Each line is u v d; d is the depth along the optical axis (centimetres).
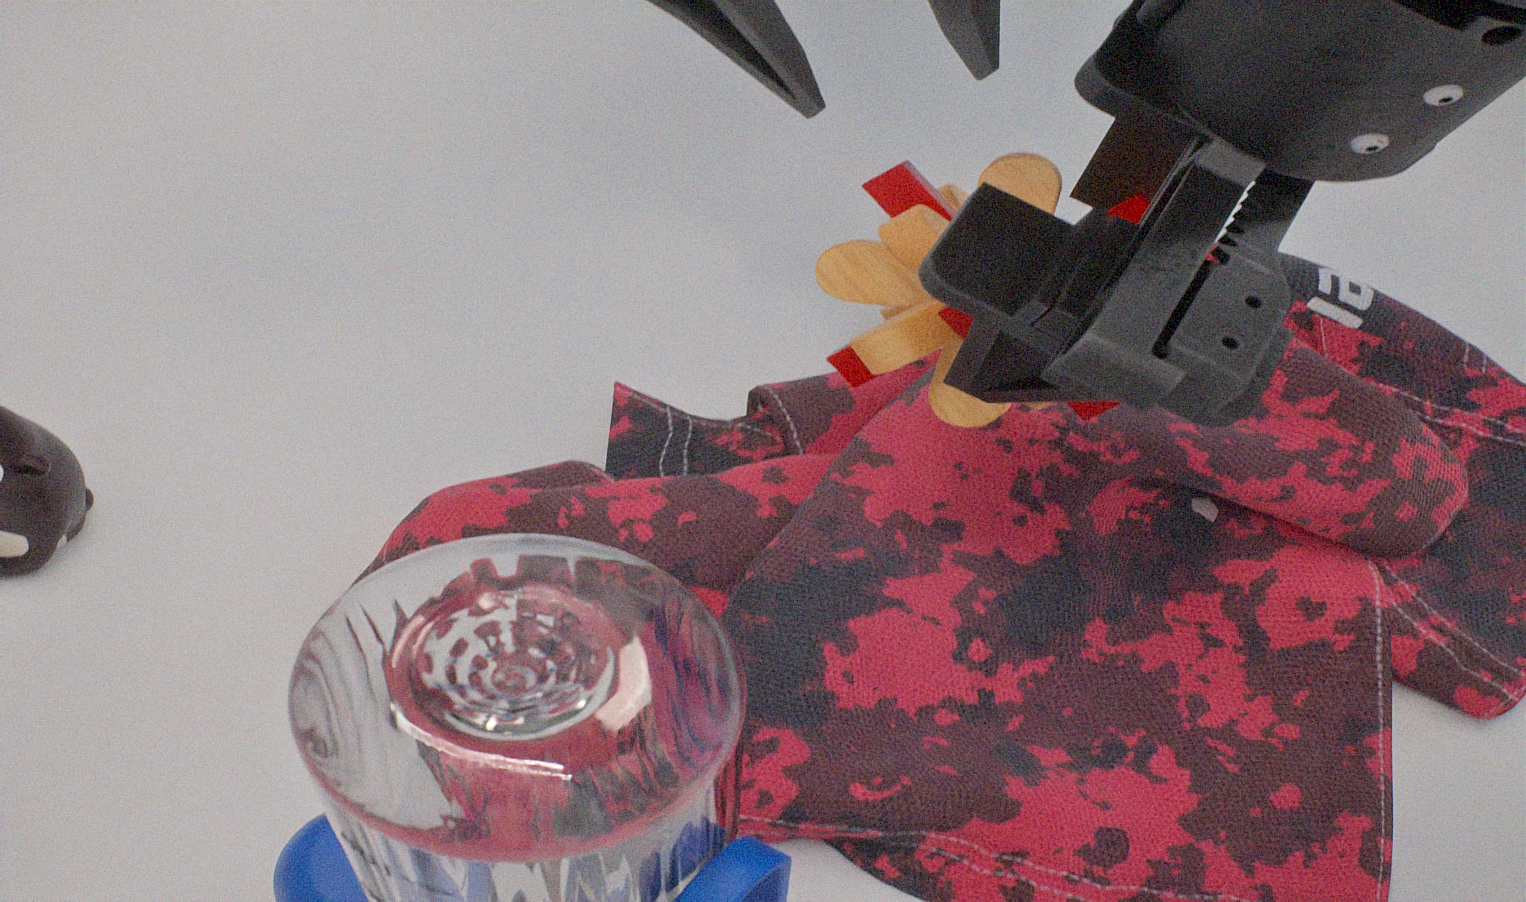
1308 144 39.7
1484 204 71.1
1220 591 61.2
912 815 56.0
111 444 64.5
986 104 73.2
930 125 72.6
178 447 64.5
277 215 69.8
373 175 70.8
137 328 67.0
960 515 60.5
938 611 58.8
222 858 57.0
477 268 68.6
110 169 70.8
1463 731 59.8
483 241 69.3
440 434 64.9
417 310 67.6
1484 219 70.7
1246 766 58.8
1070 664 60.1
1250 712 59.8
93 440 64.6
